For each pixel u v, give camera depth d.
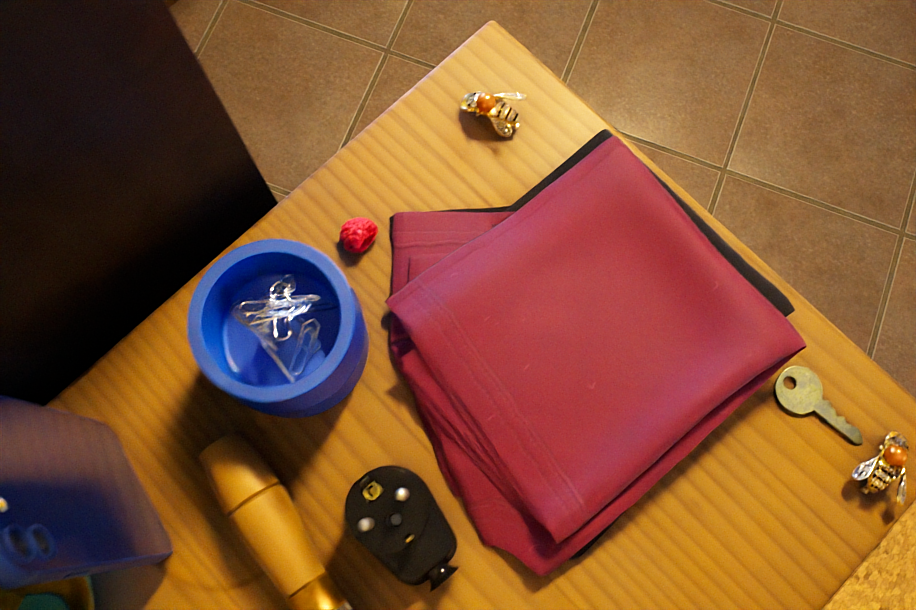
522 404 0.374
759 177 1.348
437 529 0.359
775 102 1.382
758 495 0.381
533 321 0.384
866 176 1.349
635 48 1.406
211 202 0.405
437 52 1.402
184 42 0.302
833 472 0.384
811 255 1.315
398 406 0.390
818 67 1.399
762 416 0.390
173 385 0.392
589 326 0.383
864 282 1.304
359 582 0.370
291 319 0.344
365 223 0.400
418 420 0.389
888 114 1.377
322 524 0.377
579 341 0.381
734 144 1.364
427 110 0.429
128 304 0.419
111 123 0.306
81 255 0.355
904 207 1.336
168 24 0.289
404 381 0.393
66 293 0.369
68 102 0.281
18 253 0.322
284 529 0.352
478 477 0.374
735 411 0.391
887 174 1.350
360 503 0.344
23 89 0.262
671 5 1.427
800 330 0.401
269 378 0.362
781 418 0.390
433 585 0.357
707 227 0.402
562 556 0.363
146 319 0.401
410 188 0.418
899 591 0.368
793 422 0.389
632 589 0.370
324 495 0.380
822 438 0.388
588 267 0.390
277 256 0.354
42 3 0.243
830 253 1.316
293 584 0.347
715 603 0.369
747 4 1.428
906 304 1.295
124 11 0.269
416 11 1.421
